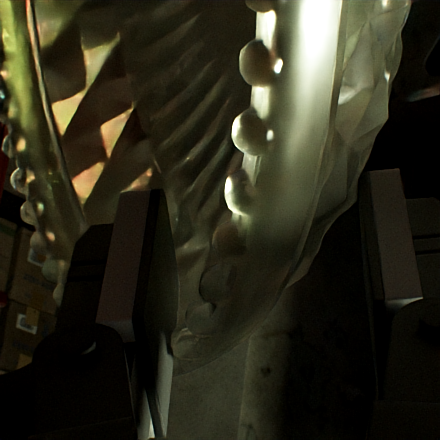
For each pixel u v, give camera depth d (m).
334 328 3.004
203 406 2.753
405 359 0.152
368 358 3.103
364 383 3.072
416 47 1.970
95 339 0.163
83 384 0.155
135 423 0.153
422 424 0.135
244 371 2.714
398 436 0.134
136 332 0.168
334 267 3.043
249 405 2.704
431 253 0.180
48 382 0.156
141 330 0.168
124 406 0.151
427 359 0.151
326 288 3.002
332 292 3.020
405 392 0.147
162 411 0.178
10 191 3.259
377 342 0.168
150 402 0.175
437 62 2.585
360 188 0.188
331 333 2.991
